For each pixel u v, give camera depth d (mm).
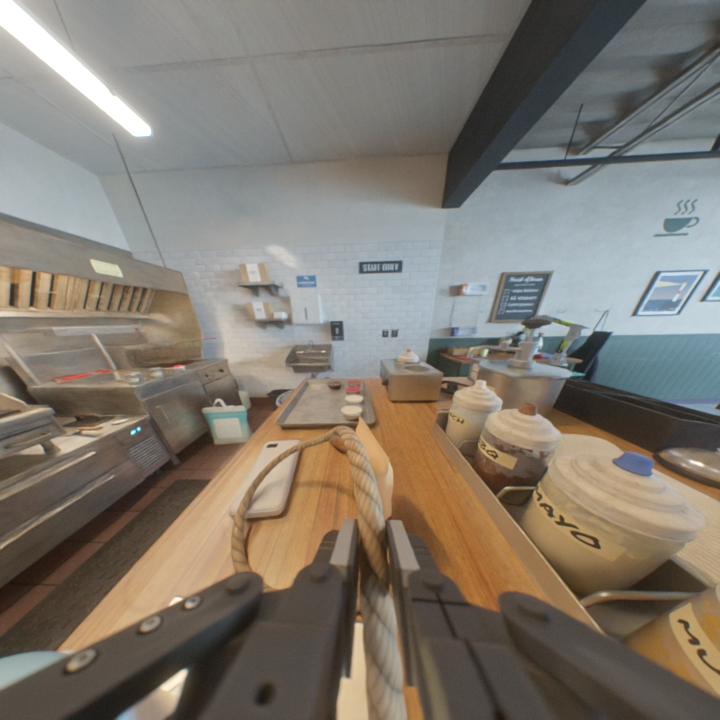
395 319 1916
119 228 1669
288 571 185
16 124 1135
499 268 1697
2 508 694
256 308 1783
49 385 1168
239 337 2056
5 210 1127
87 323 1445
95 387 1123
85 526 997
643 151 1361
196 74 926
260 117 1127
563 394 473
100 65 886
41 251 896
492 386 428
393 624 60
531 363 409
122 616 159
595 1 540
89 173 1487
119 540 922
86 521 905
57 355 1261
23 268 850
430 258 1684
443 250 1656
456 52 870
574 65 673
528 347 405
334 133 1233
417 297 1822
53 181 1309
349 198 1532
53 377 1243
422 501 253
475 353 1876
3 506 696
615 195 1465
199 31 790
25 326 1175
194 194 1558
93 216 1505
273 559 194
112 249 1618
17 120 1113
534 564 173
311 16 758
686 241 1567
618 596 130
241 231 1653
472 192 1342
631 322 1845
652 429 330
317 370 1809
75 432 998
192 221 1636
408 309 1871
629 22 791
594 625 130
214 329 2030
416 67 918
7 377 1111
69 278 1169
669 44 840
